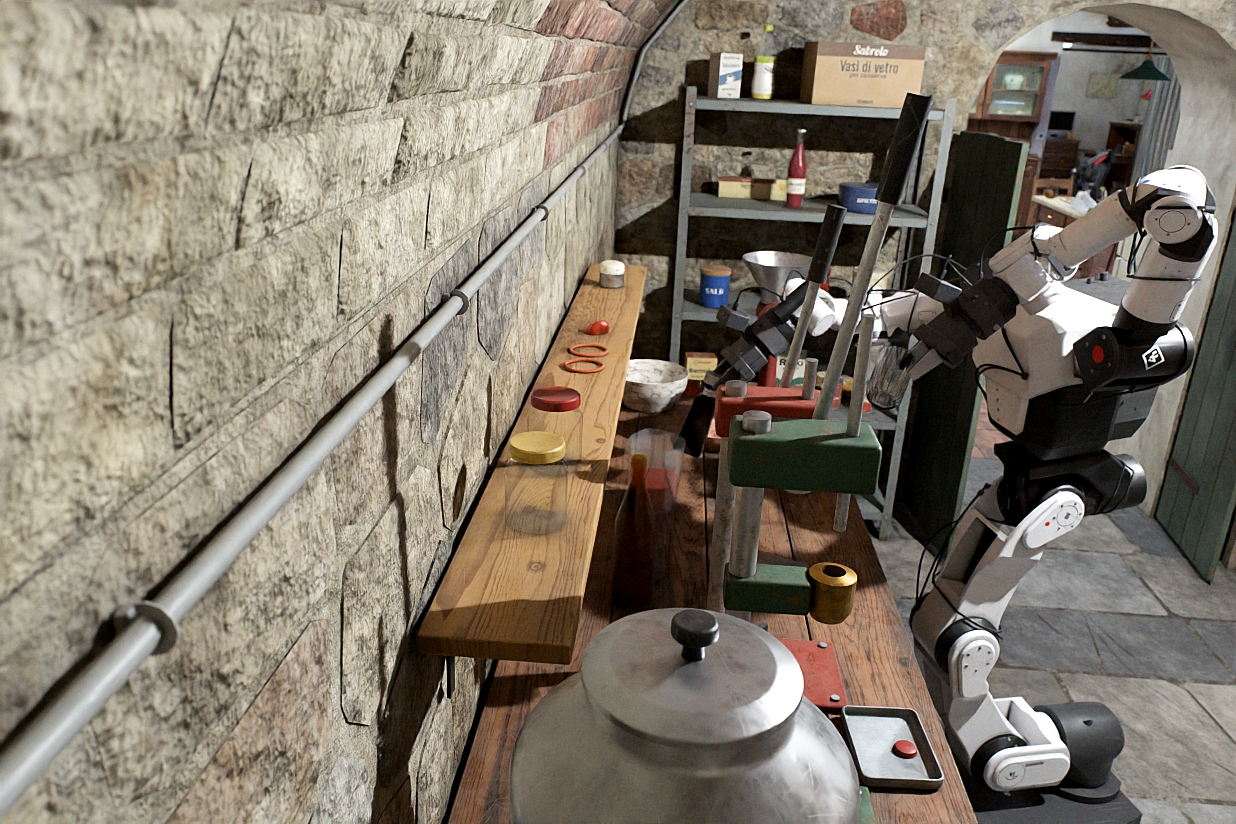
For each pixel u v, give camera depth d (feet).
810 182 12.100
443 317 3.104
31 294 1.131
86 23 1.022
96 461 1.351
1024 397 5.962
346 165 2.132
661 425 8.127
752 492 3.323
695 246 12.497
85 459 1.323
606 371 5.862
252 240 1.746
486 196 3.991
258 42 1.452
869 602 5.598
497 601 3.379
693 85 11.769
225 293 1.683
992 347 6.196
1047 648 10.220
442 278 3.338
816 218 11.018
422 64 2.395
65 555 1.326
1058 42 33.279
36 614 1.272
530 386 5.676
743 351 6.620
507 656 3.177
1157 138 34.834
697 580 5.751
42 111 1.017
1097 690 9.558
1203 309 12.338
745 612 3.497
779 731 2.137
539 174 5.557
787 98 11.787
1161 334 5.324
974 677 6.608
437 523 3.462
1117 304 5.826
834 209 4.222
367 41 1.921
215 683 1.785
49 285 1.161
